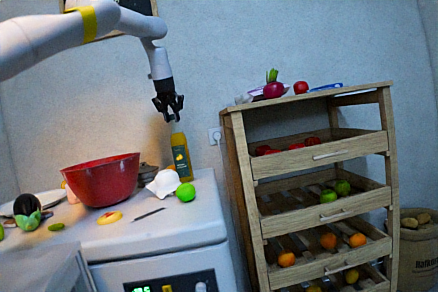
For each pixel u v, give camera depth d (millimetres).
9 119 1176
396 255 892
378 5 1260
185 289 545
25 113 1180
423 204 1392
